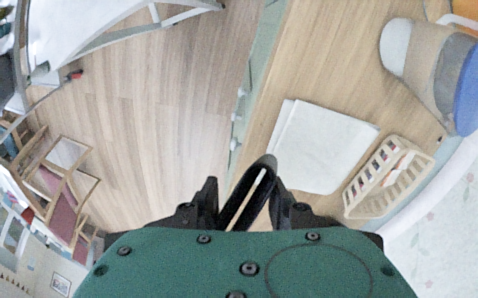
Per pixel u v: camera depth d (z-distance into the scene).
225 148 1.410
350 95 0.237
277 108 0.253
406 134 0.280
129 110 1.161
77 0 0.142
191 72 1.022
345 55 0.199
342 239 0.055
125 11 0.186
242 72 1.036
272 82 0.228
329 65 0.210
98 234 2.965
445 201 0.268
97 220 2.446
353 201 0.330
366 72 0.212
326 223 0.086
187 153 1.437
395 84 0.218
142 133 1.298
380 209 0.465
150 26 0.575
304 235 0.060
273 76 0.223
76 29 0.179
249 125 0.294
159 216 2.125
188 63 0.984
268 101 0.246
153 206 1.971
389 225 0.427
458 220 0.212
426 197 0.322
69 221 1.070
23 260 1.170
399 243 0.377
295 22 0.177
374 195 0.401
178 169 1.556
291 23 0.178
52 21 0.146
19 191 0.749
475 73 0.056
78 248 1.910
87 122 1.194
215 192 0.124
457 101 0.080
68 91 0.983
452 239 0.211
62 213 0.962
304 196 0.389
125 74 0.984
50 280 1.647
